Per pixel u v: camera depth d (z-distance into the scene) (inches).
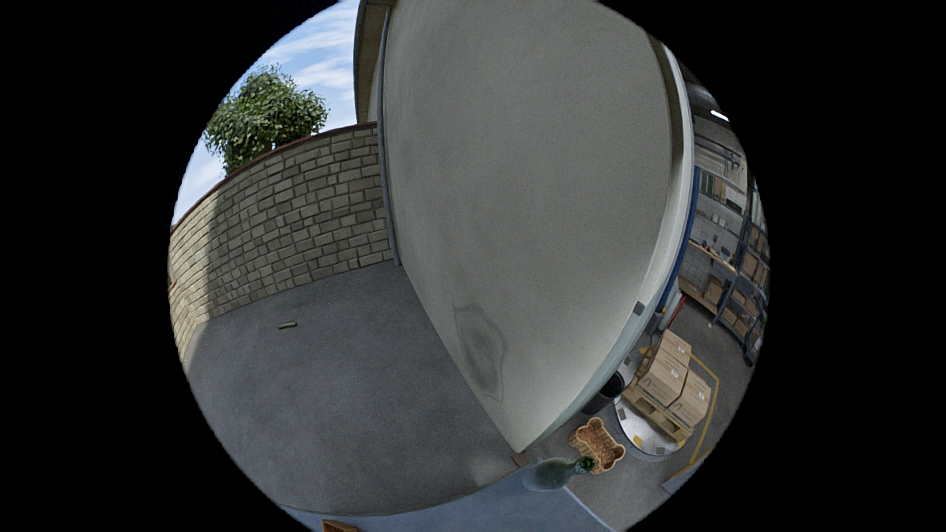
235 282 67.96
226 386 27.79
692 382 23.36
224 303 64.55
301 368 51.36
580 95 8.08
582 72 6.81
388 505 20.27
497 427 40.99
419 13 16.84
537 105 11.41
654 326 57.10
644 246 8.50
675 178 5.99
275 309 77.60
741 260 31.64
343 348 62.62
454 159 25.95
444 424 42.48
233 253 62.14
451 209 31.49
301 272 95.56
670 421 24.70
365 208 101.30
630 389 37.15
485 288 28.11
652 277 9.16
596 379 14.66
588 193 11.03
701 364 36.74
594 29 3.32
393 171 76.02
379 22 43.39
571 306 15.00
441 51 18.32
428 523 7.86
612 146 8.16
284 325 66.43
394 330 72.12
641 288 9.54
